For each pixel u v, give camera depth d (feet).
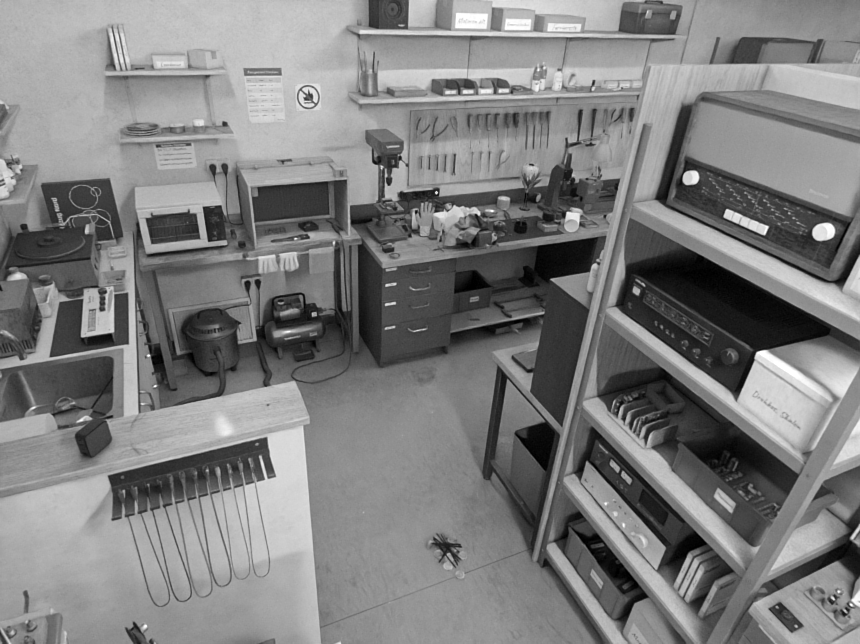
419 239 12.109
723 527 5.500
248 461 4.995
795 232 4.516
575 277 7.156
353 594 8.049
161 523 5.090
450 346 13.445
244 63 10.441
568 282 7.030
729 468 6.107
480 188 13.845
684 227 5.191
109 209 10.136
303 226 11.493
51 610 3.477
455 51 11.914
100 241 10.223
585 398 7.074
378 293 11.741
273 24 10.317
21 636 3.252
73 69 9.465
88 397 7.791
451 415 11.377
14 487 4.249
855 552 5.535
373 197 12.818
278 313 12.249
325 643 7.451
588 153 14.548
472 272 14.507
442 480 9.924
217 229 10.393
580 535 8.308
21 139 9.654
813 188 4.329
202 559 5.517
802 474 4.439
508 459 10.436
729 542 5.355
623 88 13.556
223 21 9.983
